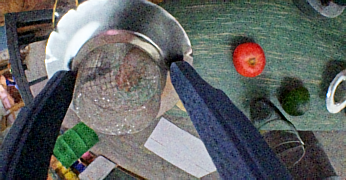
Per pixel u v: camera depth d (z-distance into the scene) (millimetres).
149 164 1653
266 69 199
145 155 1571
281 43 166
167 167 1483
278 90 200
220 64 240
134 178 1975
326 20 84
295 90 155
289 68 173
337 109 97
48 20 946
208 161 1108
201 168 1198
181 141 1142
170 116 1076
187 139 1097
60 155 1372
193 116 54
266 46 184
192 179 1389
